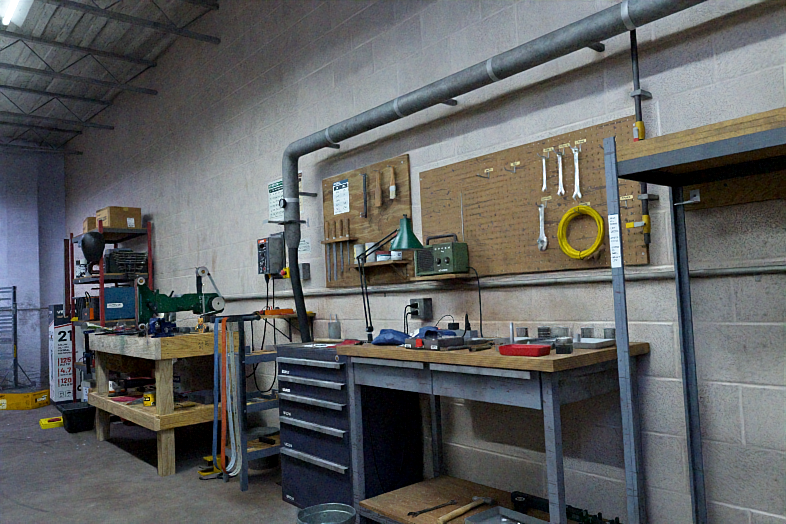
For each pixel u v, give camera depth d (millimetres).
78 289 8728
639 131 2171
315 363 3059
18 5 3454
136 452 4619
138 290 4156
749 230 1975
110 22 5391
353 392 2673
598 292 2392
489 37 2819
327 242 3701
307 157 4027
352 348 2620
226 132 4972
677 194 2084
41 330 9035
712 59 2063
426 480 2895
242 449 3567
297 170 3817
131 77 6613
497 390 2048
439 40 3075
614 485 2341
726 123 1566
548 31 2570
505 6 2747
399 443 3059
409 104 2897
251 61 4635
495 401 2054
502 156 2730
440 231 3034
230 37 4913
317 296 3937
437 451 2969
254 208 4600
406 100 2904
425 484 2836
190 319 5565
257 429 4201
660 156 1698
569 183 2464
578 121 2462
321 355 3063
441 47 3061
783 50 1900
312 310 3982
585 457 2437
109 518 3207
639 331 2263
